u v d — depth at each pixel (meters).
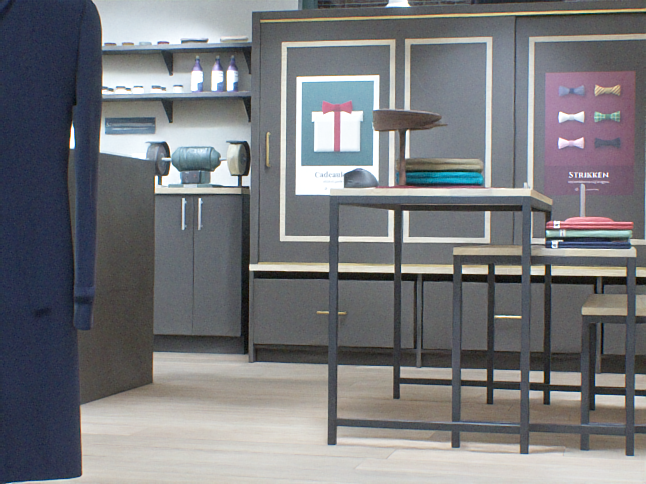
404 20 6.336
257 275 6.580
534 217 6.228
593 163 6.162
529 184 6.228
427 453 3.873
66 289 2.492
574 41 6.179
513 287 6.211
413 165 4.825
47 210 2.473
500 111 6.232
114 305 5.196
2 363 2.446
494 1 6.728
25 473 2.470
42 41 2.453
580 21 6.172
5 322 2.449
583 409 3.949
